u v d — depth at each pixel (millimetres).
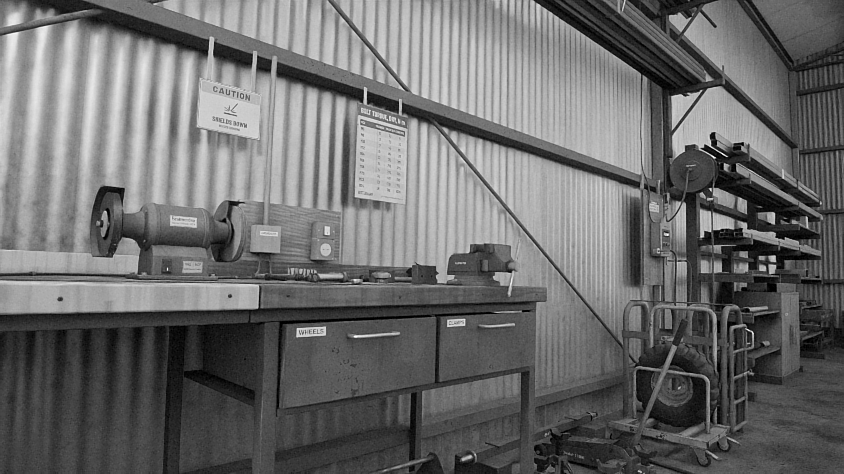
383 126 2397
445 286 1635
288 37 2199
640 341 4491
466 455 2469
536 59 3535
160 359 1812
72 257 1527
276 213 2001
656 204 4453
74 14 1584
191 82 1911
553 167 3598
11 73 1532
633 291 4420
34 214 1561
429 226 2763
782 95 8924
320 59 2311
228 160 2000
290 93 2213
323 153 2313
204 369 1638
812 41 8777
